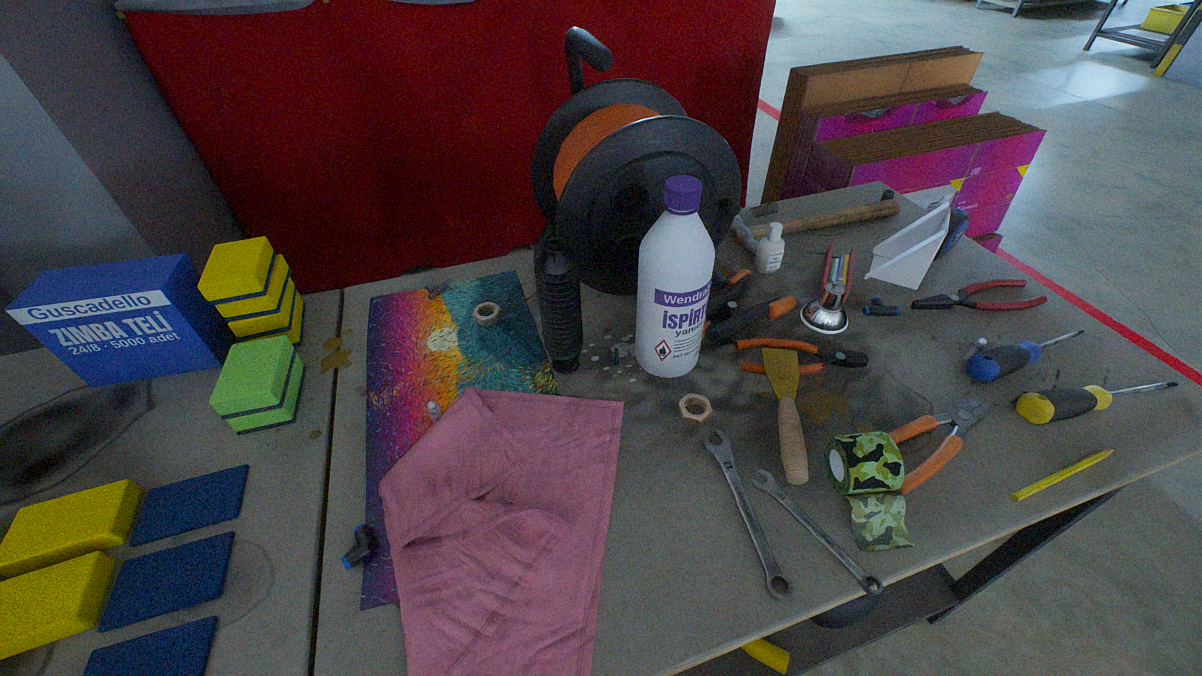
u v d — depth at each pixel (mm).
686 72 1691
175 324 579
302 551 464
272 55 1337
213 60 1288
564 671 391
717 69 1711
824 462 523
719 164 581
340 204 1635
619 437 548
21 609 409
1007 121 1421
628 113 603
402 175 1626
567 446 539
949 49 1468
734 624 415
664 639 407
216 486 507
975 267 763
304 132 1443
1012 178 1442
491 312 701
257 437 556
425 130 1522
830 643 901
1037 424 554
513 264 786
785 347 639
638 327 586
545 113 1655
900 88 1421
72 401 598
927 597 954
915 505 487
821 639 906
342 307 737
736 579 440
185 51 1254
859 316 686
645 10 1535
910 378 605
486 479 511
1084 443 535
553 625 414
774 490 496
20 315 532
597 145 520
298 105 1392
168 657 398
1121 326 1680
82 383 618
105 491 485
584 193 548
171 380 620
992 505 486
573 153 604
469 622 416
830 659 887
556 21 1462
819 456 529
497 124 1612
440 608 420
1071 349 636
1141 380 597
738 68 1757
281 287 639
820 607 424
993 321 675
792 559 452
